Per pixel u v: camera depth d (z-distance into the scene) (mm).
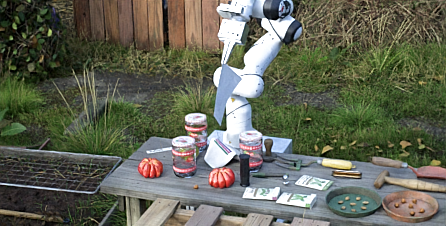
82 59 6199
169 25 6440
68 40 6862
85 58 6377
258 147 2819
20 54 5729
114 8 6457
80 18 6564
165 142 3099
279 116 5098
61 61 5981
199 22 6380
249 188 2702
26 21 5761
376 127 5016
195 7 6343
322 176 2819
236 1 2938
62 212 3620
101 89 5704
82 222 3565
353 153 4591
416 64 6097
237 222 2470
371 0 6371
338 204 2608
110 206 3608
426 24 6460
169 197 2675
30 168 4179
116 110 5208
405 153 4523
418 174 2811
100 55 6398
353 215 2515
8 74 5675
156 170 2779
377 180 2722
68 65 6190
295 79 5877
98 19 6528
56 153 4274
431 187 2679
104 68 6184
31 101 5220
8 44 5672
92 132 4784
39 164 4186
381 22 5904
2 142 4652
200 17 6363
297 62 6342
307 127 5012
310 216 2548
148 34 6467
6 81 5748
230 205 2620
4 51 5745
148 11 6395
